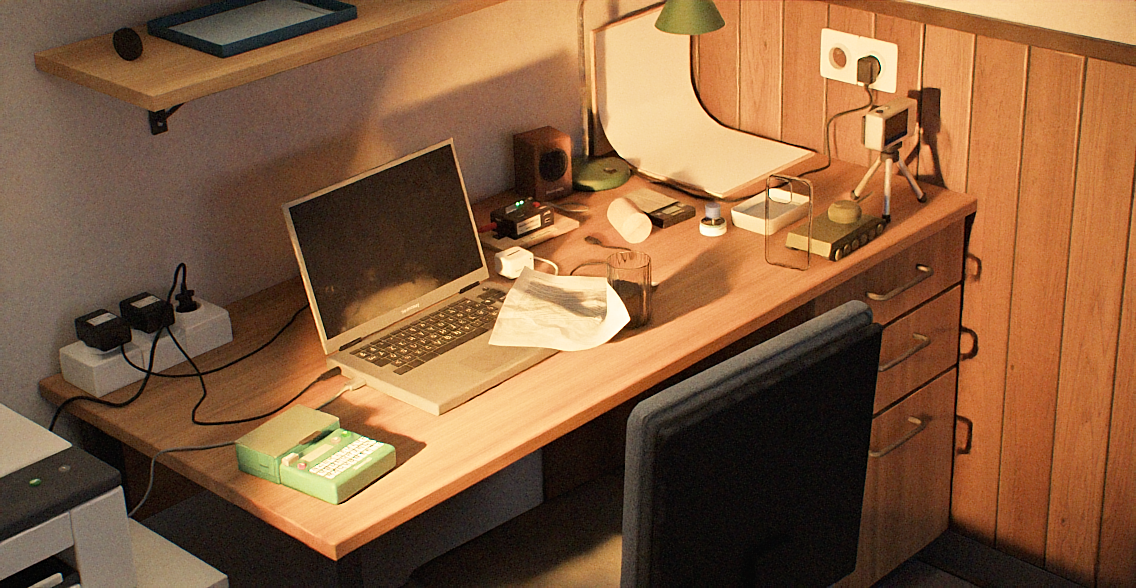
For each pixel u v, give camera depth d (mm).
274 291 2877
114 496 2295
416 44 2983
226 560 2993
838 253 2897
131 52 2437
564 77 3260
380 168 2683
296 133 2853
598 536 2729
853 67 3203
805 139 3338
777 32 3300
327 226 2615
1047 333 3113
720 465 2262
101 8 2548
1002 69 3001
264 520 2321
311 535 2252
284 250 2900
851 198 3125
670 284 2849
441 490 2337
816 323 2361
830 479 2451
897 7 3091
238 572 3019
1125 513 3129
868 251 2935
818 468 2420
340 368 2602
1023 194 3053
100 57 2463
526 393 2546
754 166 3262
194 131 2714
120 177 2644
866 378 2417
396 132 3004
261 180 2829
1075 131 2947
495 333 2663
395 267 2702
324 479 2293
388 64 2951
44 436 2376
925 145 3157
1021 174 3044
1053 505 3227
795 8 3254
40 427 2398
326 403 2532
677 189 3193
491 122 3157
